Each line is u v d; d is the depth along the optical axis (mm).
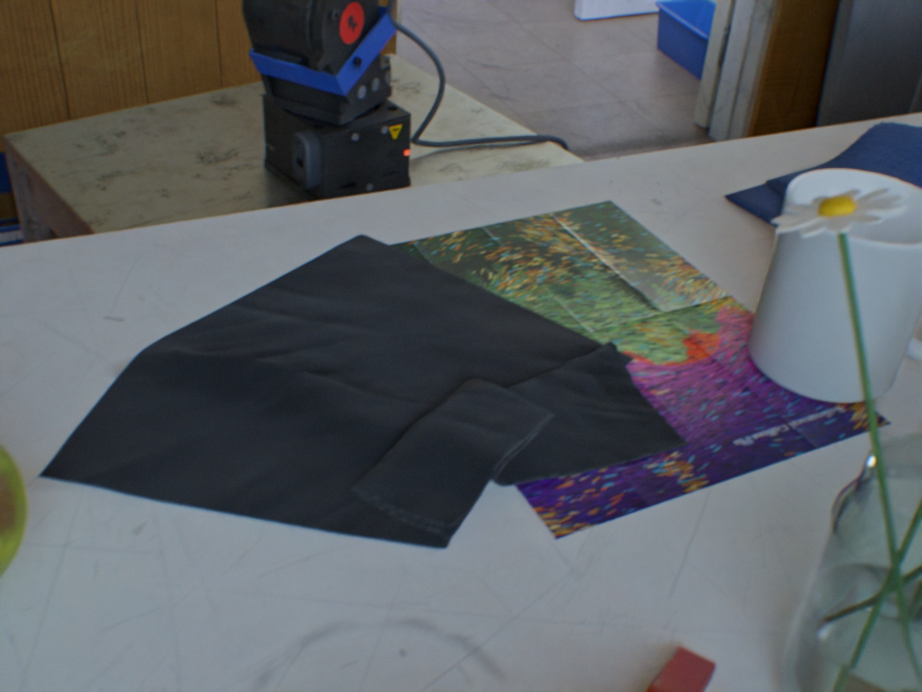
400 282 633
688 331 612
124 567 445
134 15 1830
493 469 484
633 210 728
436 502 478
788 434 541
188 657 410
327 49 786
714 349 599
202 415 524
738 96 2532
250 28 810
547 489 498
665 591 452
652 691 384
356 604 436
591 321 614
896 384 583
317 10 771
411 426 518
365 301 615
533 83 2873
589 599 446
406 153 896
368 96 872
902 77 2425
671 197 747
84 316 589
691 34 2944
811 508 499
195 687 399
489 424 509
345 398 529
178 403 530
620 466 514
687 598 449
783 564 469
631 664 420
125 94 1898
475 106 1068
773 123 2548
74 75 1845
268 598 436
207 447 505
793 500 502
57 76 1834
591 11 3291
